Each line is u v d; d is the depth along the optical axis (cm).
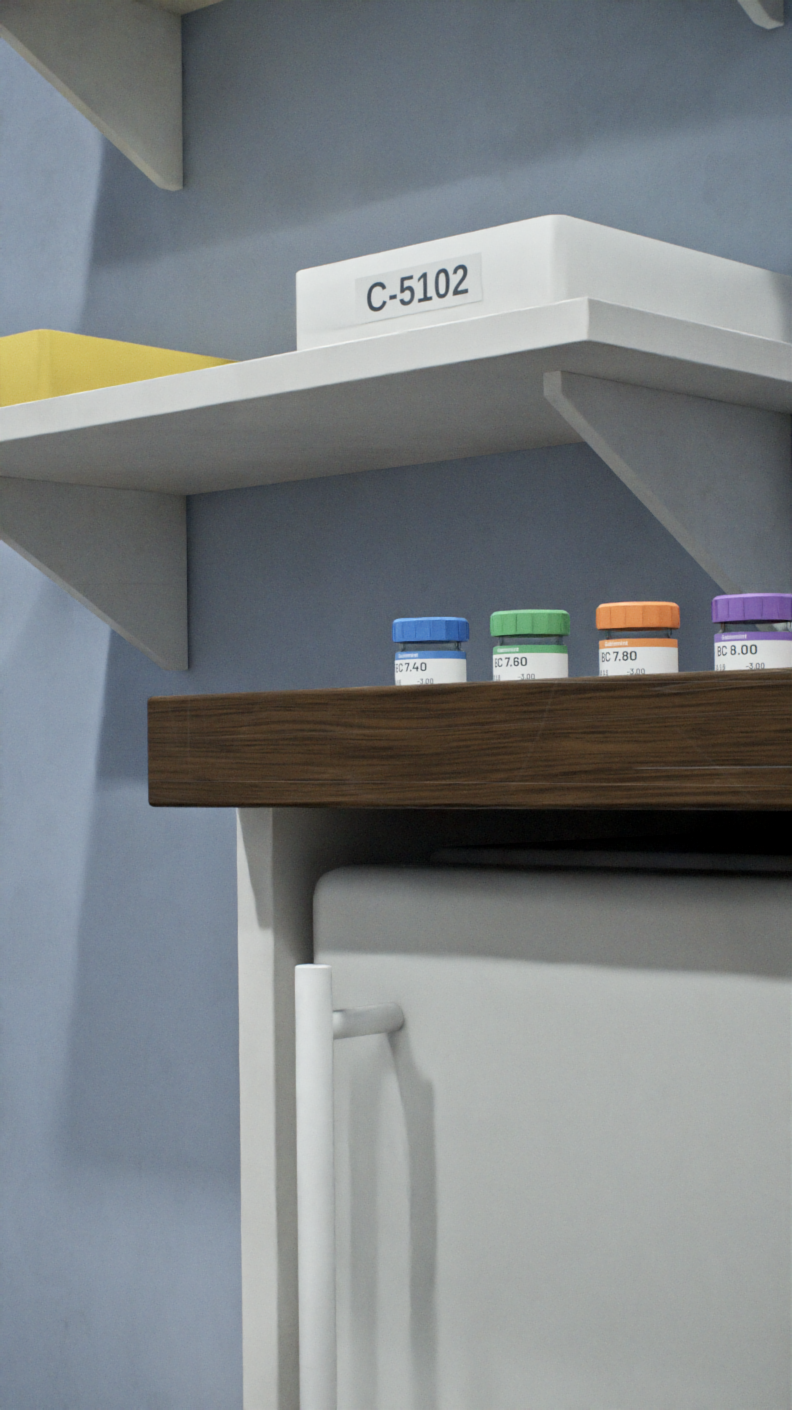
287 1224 79.2
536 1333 71.6
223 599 166.0
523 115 147.1
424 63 153.1
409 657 78.2
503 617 75.3
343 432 137.7
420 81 153.3
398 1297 75.6
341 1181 77.5
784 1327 65.3
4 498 156.2
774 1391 65.5
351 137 157.6
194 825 167.9
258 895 79.5
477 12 149.9
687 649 137.8
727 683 61.2
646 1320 68.7
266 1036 79.2
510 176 147.8
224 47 166.6
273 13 163.1
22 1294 181.2
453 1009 74.1
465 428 136.7
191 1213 167.6
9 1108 182.6
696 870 71.3
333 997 77.8
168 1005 169.6
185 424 133.7
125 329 173.8
